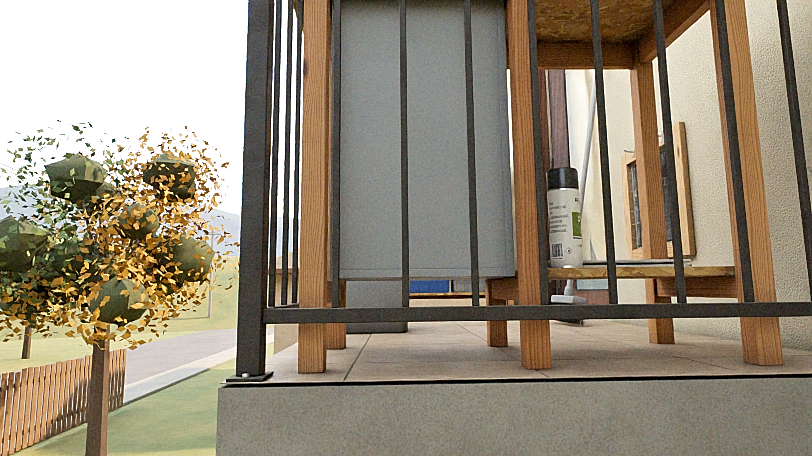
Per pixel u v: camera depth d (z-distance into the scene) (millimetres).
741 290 963
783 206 1190
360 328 1692
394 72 1035
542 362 906
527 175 951
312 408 806
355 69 1033
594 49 942
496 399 815
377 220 993
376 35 1044
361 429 803
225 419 800
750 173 964
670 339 1278
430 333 1669
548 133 3795
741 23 1004
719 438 817
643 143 1345
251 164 876
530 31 938
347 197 997
